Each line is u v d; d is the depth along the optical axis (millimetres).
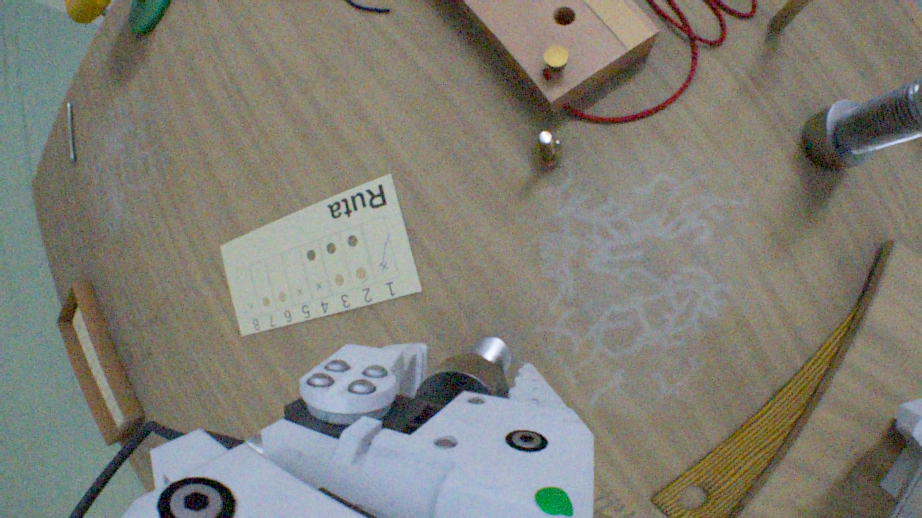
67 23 537
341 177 199
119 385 268
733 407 152
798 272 140
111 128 269
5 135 337
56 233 318
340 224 200
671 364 160
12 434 214
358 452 65
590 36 142
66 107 305
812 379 137
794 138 136
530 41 149
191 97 232
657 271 160
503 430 71
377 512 54
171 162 241
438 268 187
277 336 219
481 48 174
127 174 261
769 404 144
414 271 190
